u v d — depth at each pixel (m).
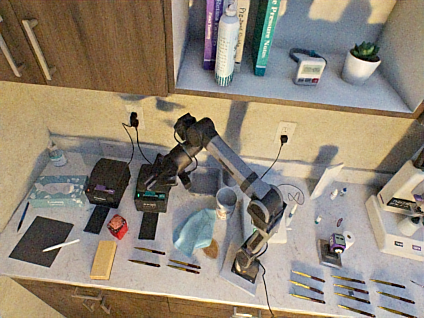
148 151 1.246
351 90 0.683
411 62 0.647
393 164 1.182
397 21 0.711
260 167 1.250
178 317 1.190
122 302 1.098
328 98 0.650
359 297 0.912
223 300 0.881
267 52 0.659
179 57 0.672
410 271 0.986
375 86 0.705
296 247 1.025
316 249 1.024
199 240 0.998
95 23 0.528
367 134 1.076
